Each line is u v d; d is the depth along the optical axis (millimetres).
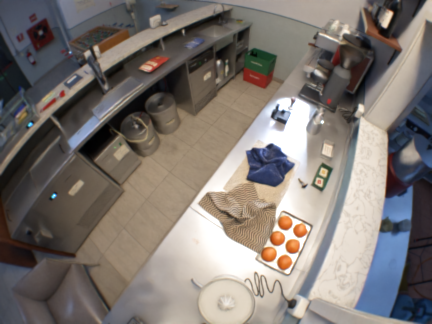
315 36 1206
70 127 1045
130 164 1716
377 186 685
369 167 745
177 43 1832
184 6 2685
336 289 439
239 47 2652
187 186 1794
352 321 218
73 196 1043
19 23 1631
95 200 1296
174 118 2076
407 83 644
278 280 625
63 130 1022
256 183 904
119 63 1499
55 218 887
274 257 669
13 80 2171
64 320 457
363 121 930
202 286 480
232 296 463
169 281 591
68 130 1027
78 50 2055
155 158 1952
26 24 1838
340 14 1679
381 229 736
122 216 1512
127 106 1863
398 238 730
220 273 639
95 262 1166
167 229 1509
